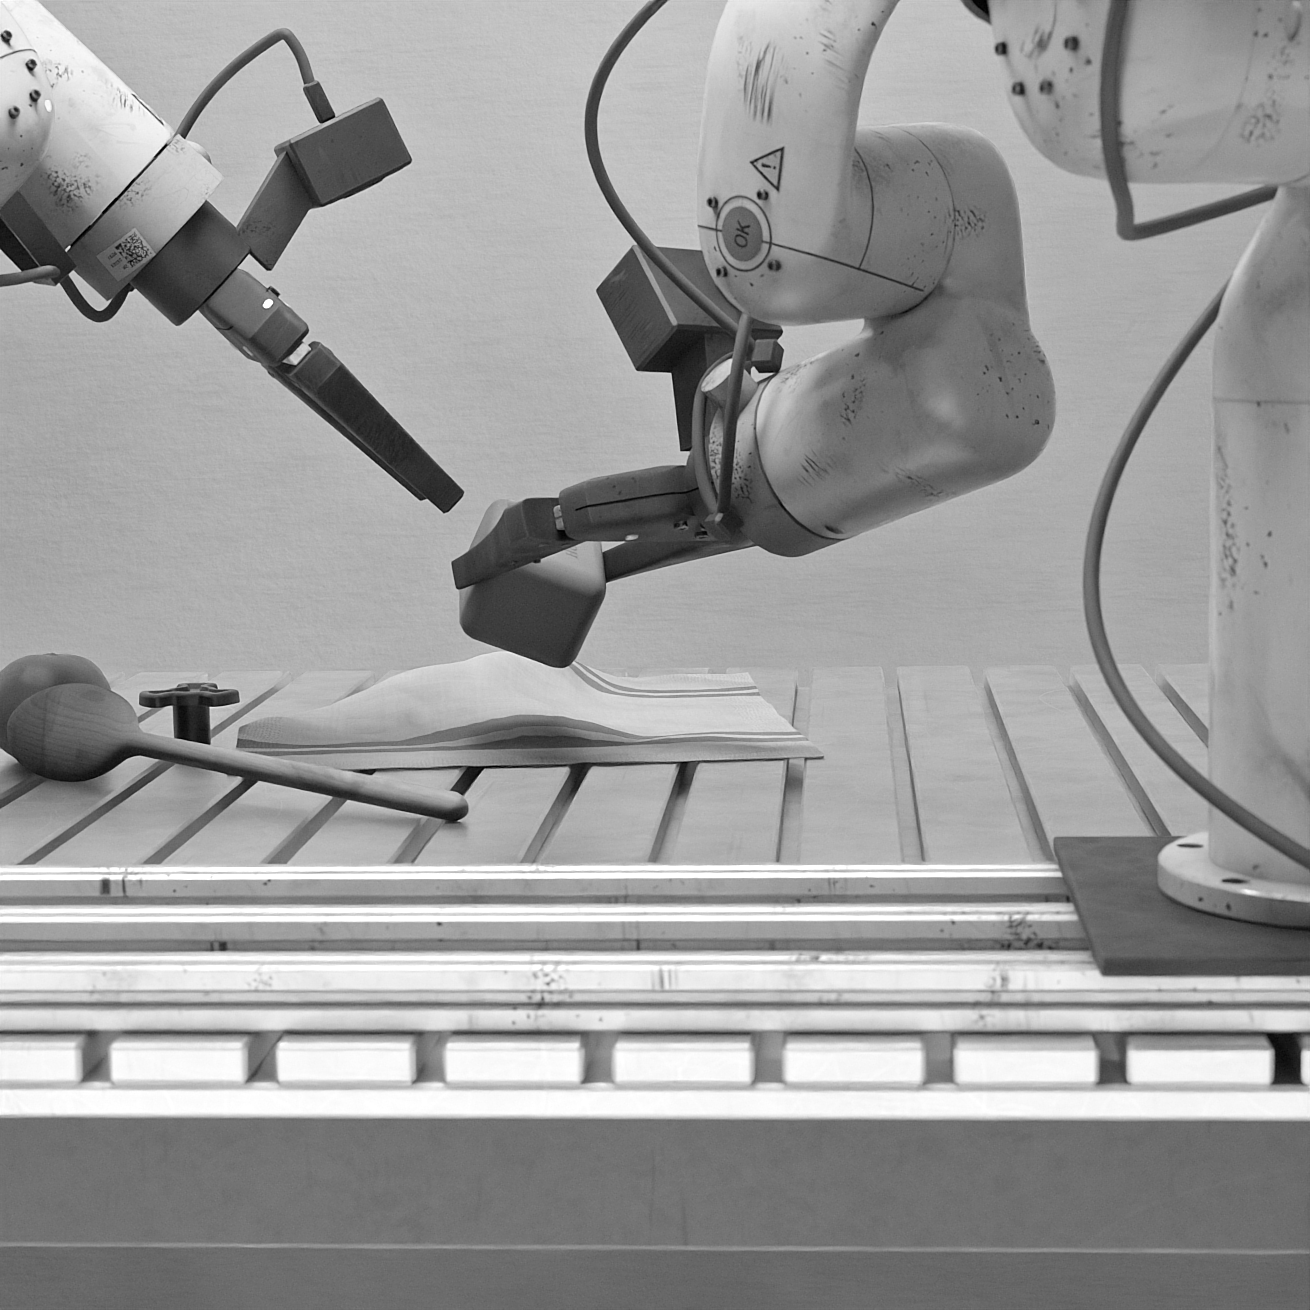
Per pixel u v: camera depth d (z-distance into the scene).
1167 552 1.736
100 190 1.184
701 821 1.148
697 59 1.724
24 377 1.786
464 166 1.744
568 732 1.346
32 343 1.782
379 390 1.767
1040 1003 0.813
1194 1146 0.810
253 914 0.894
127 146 1.187
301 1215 0.830
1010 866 0.951
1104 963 0.793
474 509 1.771
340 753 1.327
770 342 1.142
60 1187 0.834
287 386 1.289
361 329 1.763
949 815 1.152
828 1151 0.817
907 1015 0.813
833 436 1.096
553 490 1.765
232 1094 0.817
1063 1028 0.810
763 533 1.145
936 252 1.075
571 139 1.737
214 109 1.754
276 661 1.794
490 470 1.767
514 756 1.310
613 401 1.754
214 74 1.751
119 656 1.803
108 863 1.082
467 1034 0.822
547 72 1.733
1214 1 0.766
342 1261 1.840
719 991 0.816
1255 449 0.833
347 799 1.186
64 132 1.177
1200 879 0.848
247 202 1.759
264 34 1.745
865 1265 1.809
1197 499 1.730
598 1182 0.823
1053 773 1.247
